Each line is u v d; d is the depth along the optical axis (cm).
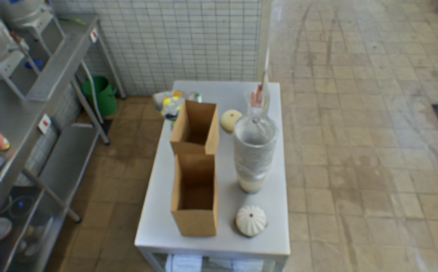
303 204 217.3
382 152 241.8
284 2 384.5
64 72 182.1
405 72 297.6
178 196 69.4
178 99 93.7
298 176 231.3
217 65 254.6
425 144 245.0
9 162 144.8
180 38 236.0
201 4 212.4
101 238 207.4
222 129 90.1
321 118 265.6
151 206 75.8
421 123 258.3
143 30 232.7
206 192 77.6
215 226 66.1
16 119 161.7
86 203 223.9
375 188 222.9
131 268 194.8
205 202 75.9
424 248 195.8
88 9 222.0
